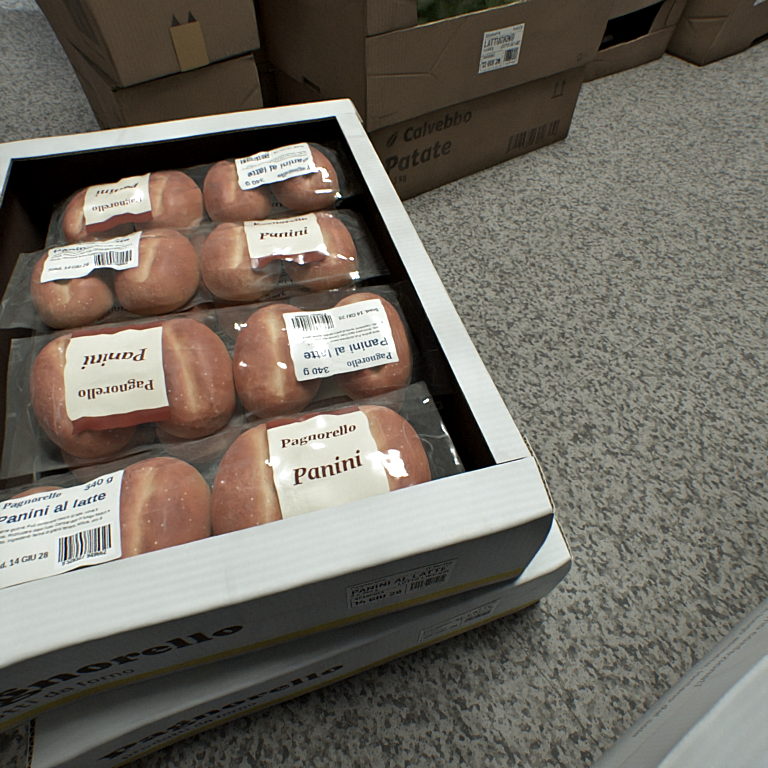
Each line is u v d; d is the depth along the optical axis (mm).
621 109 1383
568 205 1107
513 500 377
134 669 395
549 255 1006
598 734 535
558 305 922
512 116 1120
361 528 363
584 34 1060
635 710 548
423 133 1015
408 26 837
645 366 838
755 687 436
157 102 821
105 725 414
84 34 770
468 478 386
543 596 589
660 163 1217
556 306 921
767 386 815
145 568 345
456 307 918
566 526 674
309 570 345
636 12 1592
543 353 854
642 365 839
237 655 439
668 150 1255
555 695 556
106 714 418
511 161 1212
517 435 410
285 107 741
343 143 809
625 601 616
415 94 929
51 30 1652
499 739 531
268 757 521
